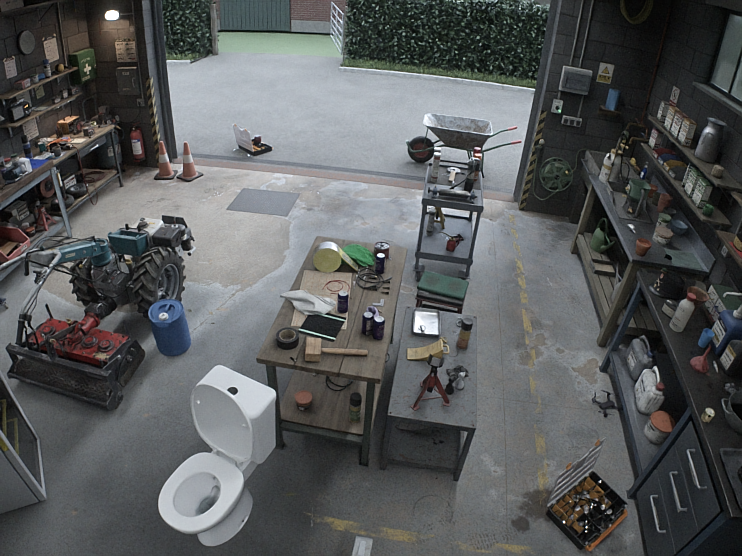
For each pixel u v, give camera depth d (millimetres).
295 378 3033
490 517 2564
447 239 4373
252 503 2563
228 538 2368
